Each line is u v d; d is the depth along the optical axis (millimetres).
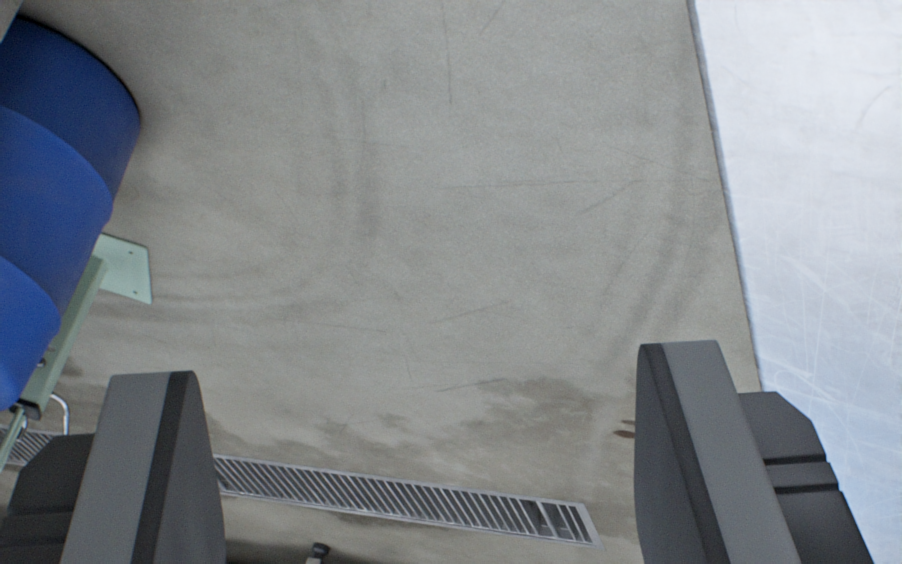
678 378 125
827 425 530
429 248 2222
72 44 1952
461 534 3298
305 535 3565
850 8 344
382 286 2362
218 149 2116
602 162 1922
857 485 568
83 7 1892
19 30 1924
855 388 501
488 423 2734
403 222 2173
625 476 2799
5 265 1837
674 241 2046
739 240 439
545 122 1875
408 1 1730
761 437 125
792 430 126
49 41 1934
